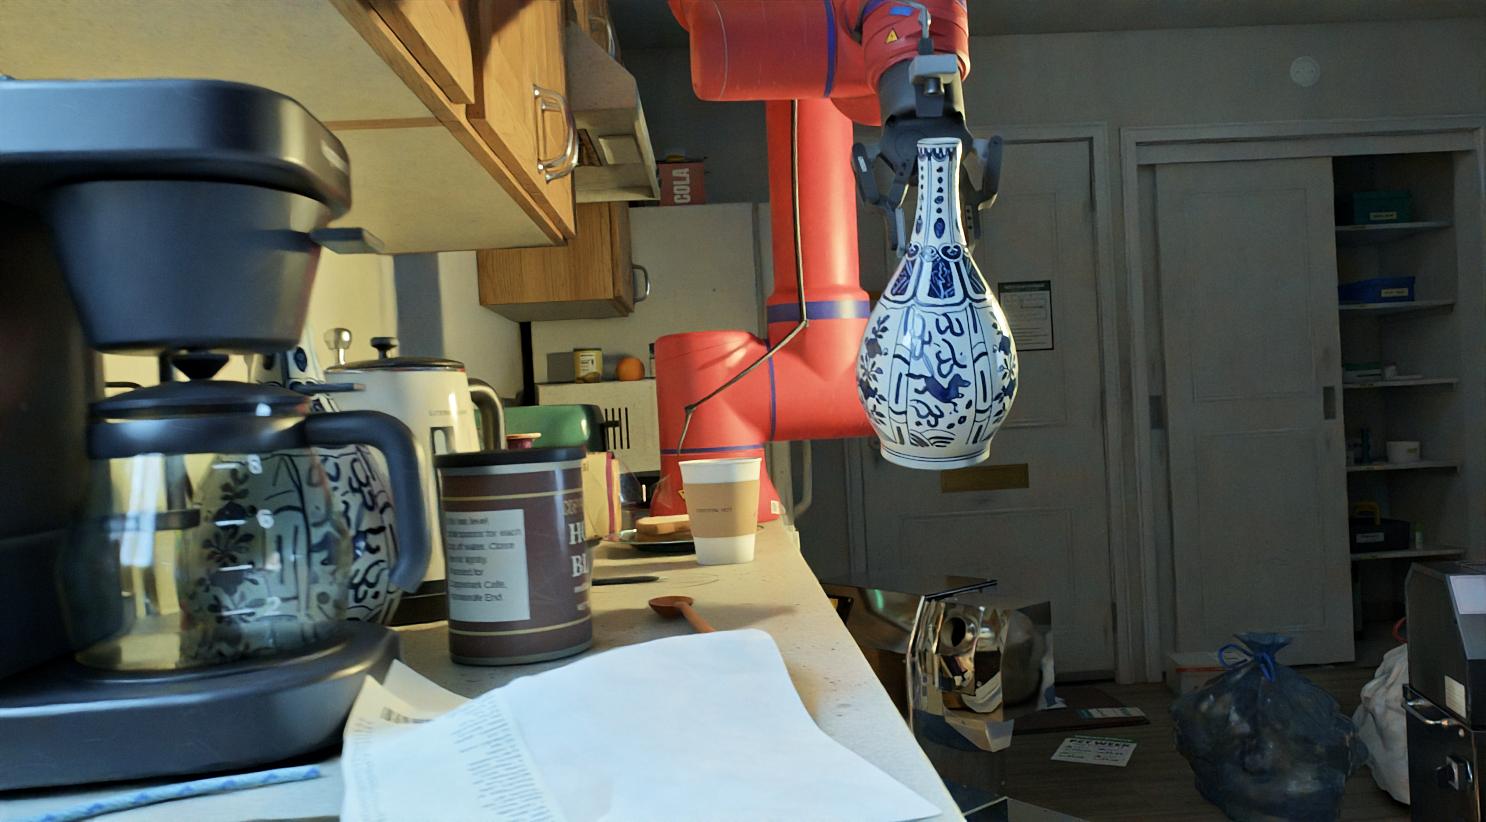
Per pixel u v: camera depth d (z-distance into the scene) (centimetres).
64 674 54.7
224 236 53.0
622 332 305.2
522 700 49.6
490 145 118.4
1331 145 412.0
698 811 41.3
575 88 182.0
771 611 86.0
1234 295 412.5
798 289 158.2
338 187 58.6
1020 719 365.2
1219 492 413.1
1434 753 192.5
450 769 45.3
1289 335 413.7
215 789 48.0
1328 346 414.6
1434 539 465.5
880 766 46.9
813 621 80.8
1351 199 451.0
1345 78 410.3
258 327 55.2
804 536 402.1
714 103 398.4
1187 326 411.7
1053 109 404.8
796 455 401.6
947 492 404.6
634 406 259.4
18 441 55.6
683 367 158.3
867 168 96.2
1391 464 445.2
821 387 159.6
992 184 95.8
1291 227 413.3
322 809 45.3
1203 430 412.5
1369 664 416.7
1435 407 460.2
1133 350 405.9
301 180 53.9
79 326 62.4
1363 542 447.7
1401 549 449.8
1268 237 412.8
